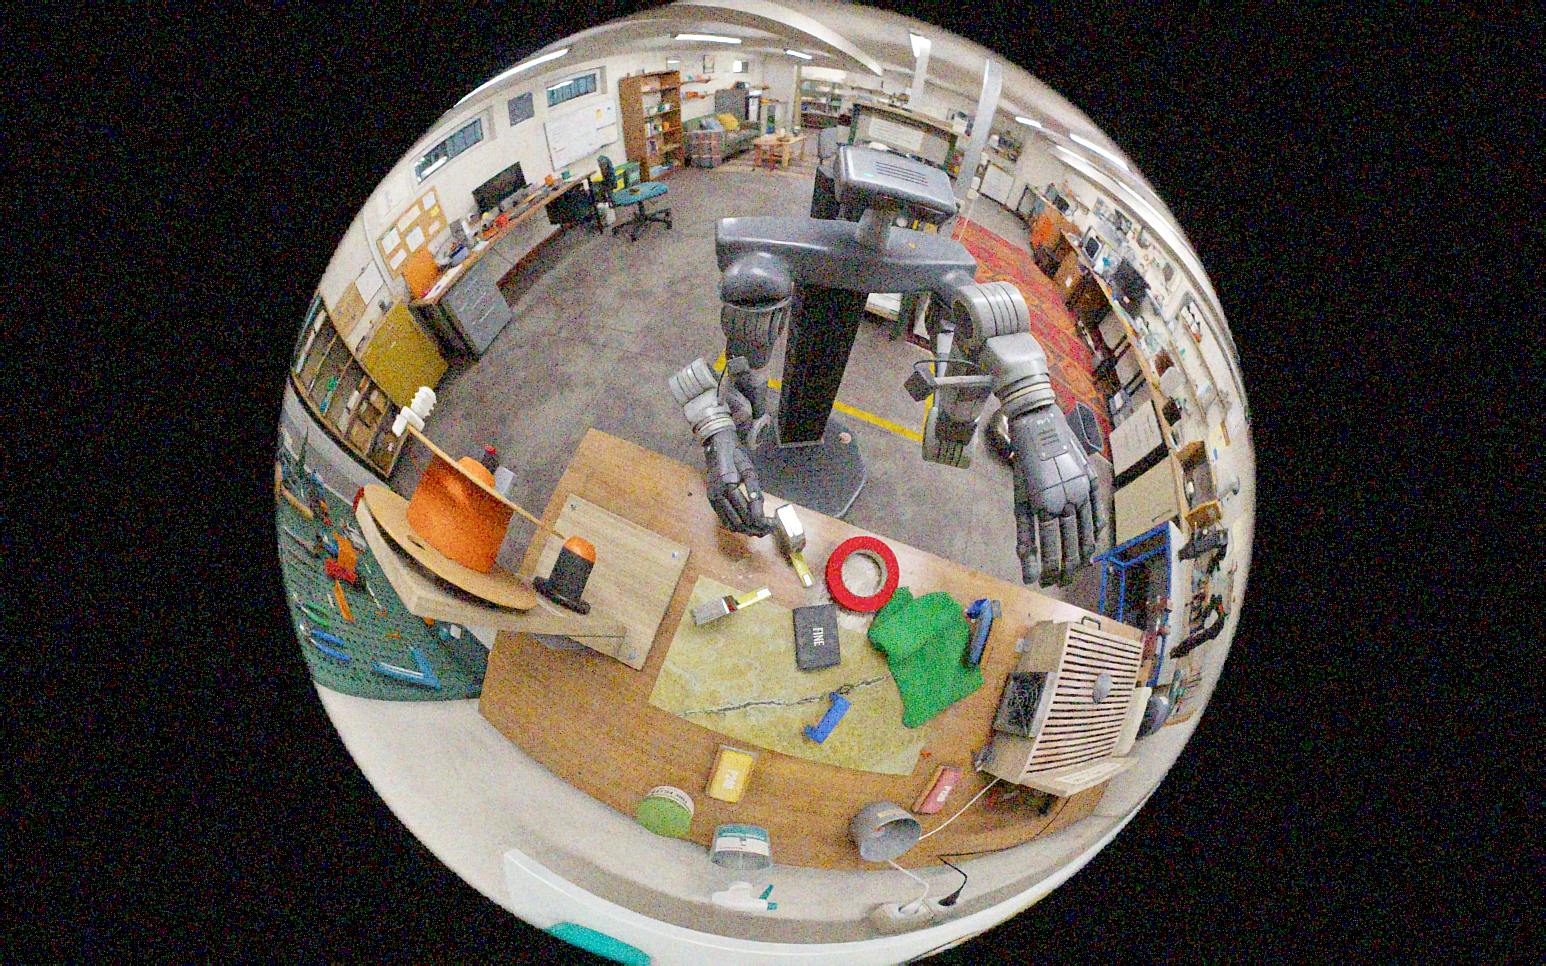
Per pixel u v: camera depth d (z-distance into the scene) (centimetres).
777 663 52.7
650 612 53.4
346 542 37.2
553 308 206.5
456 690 44.4
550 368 184.3
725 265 53.9
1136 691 34.9
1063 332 234.3
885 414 178.5
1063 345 225.3
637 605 53.7
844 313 79.8
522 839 19.0
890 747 47.0
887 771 45.1
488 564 22.1
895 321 207.2
